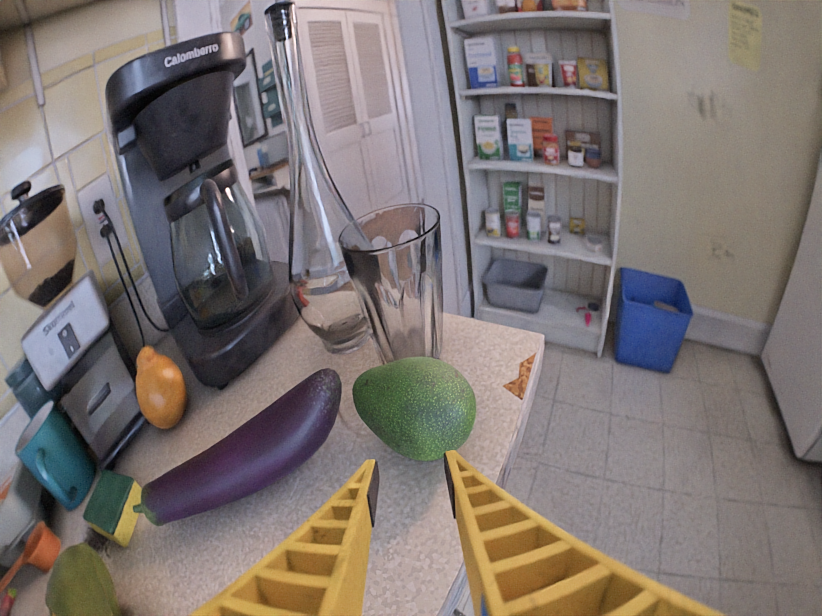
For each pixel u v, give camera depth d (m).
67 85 0.177
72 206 0.239
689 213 1.055
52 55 0.136
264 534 0.169
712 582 0.440
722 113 0.721
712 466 0.735
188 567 0.140
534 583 0.052
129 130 0.169
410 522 0.172
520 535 0.065
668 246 1.207
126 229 0.346
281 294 0.340
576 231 1.416
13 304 0.154
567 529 0.856
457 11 1.122
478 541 0.064
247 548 0.160
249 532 0.170
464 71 1.251
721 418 0.855
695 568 0.513
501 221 1.675
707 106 0.764
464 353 0.280
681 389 1.080
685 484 0.756
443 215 1.480
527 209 1.595
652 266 1.313
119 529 0.136
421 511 0.177
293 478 0.206
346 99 2.486
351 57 2.391
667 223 1.164
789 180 0.557
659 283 1.272
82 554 0.086
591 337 1.435
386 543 0.163
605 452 1.028
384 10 2.581
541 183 1.454
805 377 0.489
